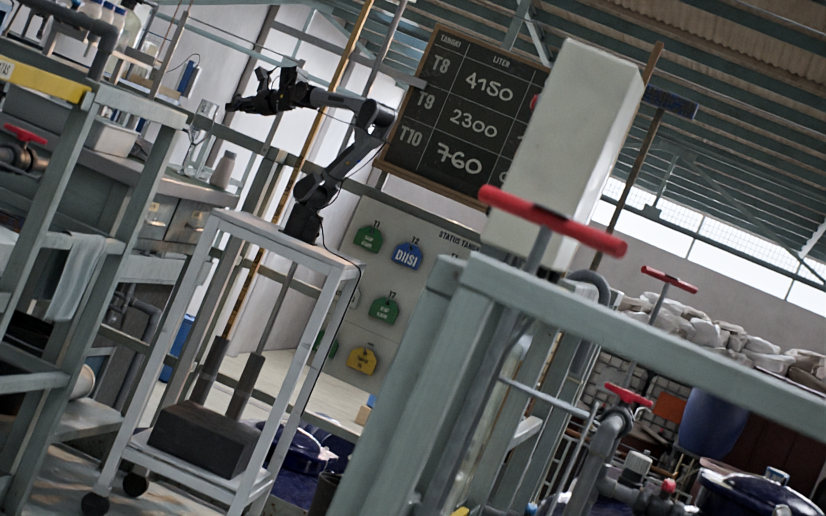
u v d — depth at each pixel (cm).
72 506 445.5
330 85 500.2
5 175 421.6
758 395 181.9
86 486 471.5
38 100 422.1
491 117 494.3
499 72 494.3
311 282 3215.6
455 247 494.9
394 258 496.2
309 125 2760.9
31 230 355.2
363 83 2975.6
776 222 2834.9
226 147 2364.2
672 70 1901.5
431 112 497.4
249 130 2472.6
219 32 2186.2
